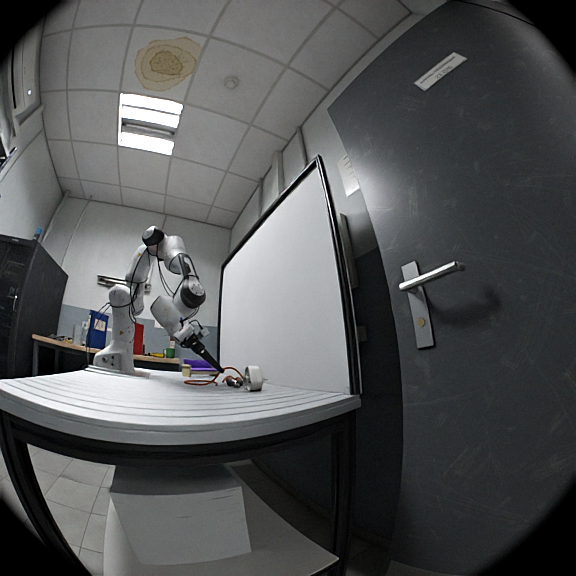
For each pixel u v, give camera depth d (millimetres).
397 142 483
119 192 1914
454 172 338
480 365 255
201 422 264
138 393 396
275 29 701
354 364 469
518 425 144
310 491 730
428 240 399
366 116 598
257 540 318
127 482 263
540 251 177
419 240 420
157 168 1741
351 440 400
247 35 731
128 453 185
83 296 1601
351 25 631
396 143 486
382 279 709
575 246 106
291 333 742
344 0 444
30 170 827
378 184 544
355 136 647
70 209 1690
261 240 1118
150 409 293
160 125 1338
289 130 1535
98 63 548
